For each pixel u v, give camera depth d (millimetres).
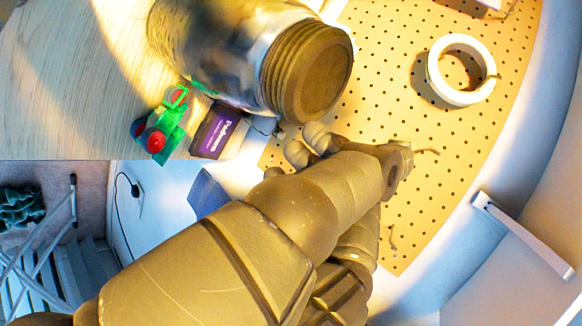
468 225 293
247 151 495
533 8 200
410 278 334
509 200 261
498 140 272
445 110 298
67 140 183
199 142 364
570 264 91
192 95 319
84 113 191
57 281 669
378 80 346
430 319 308
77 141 196
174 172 642
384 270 356
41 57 110
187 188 607
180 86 280
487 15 250
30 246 562
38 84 120
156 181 706
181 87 279
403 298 336
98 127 216
